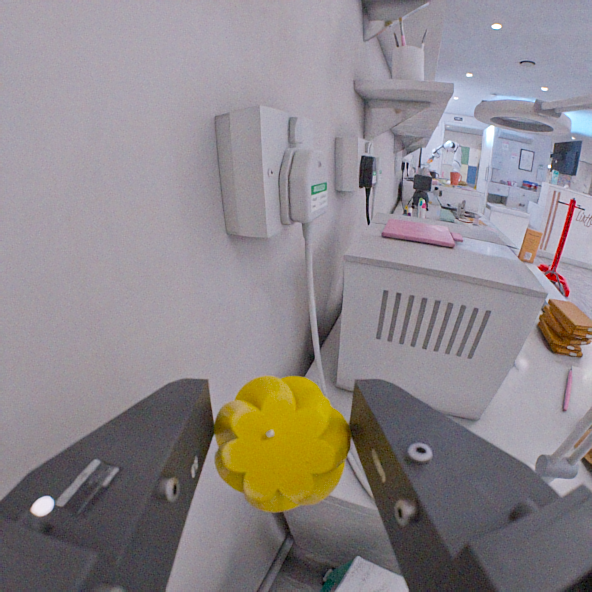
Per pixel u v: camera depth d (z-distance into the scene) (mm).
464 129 5844
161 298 139
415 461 50
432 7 323
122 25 65
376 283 243
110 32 62
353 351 295
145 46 80
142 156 105
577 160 2911
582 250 2590
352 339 287
